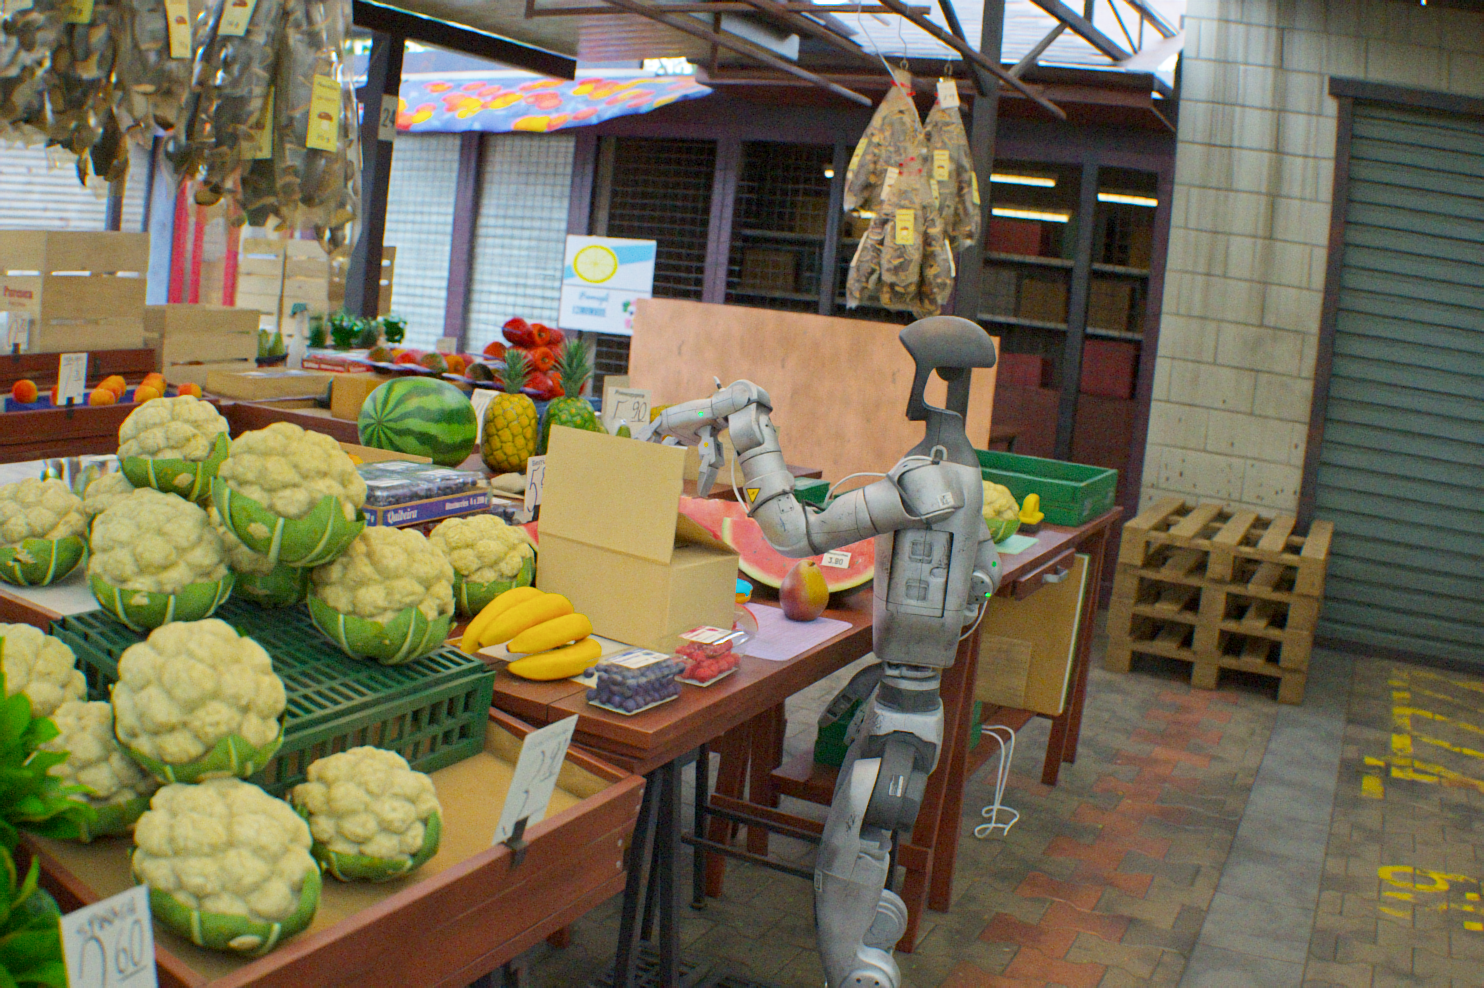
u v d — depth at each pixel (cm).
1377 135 554.9
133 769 113.8
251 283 547.6
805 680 196.5
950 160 345.6
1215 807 377.8
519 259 753.6
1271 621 569.0
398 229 801.7
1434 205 547.0
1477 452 550.2
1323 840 354.1
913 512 177.8
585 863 145.2
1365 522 577.0
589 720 156.0
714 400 189.1
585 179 730.3
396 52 480.2
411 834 121.6
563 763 154.2
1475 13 521.4
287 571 147.9
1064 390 629.1
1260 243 581.0
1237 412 594.7
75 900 99.0
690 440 194.8
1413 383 560.8
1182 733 448.2
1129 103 536.0
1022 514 335.6
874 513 178.5
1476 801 389.0
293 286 536.9
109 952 84.4
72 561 164.7
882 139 318.1
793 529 181.7
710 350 595.0
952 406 449.1
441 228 787.4
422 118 717.7
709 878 297.6
